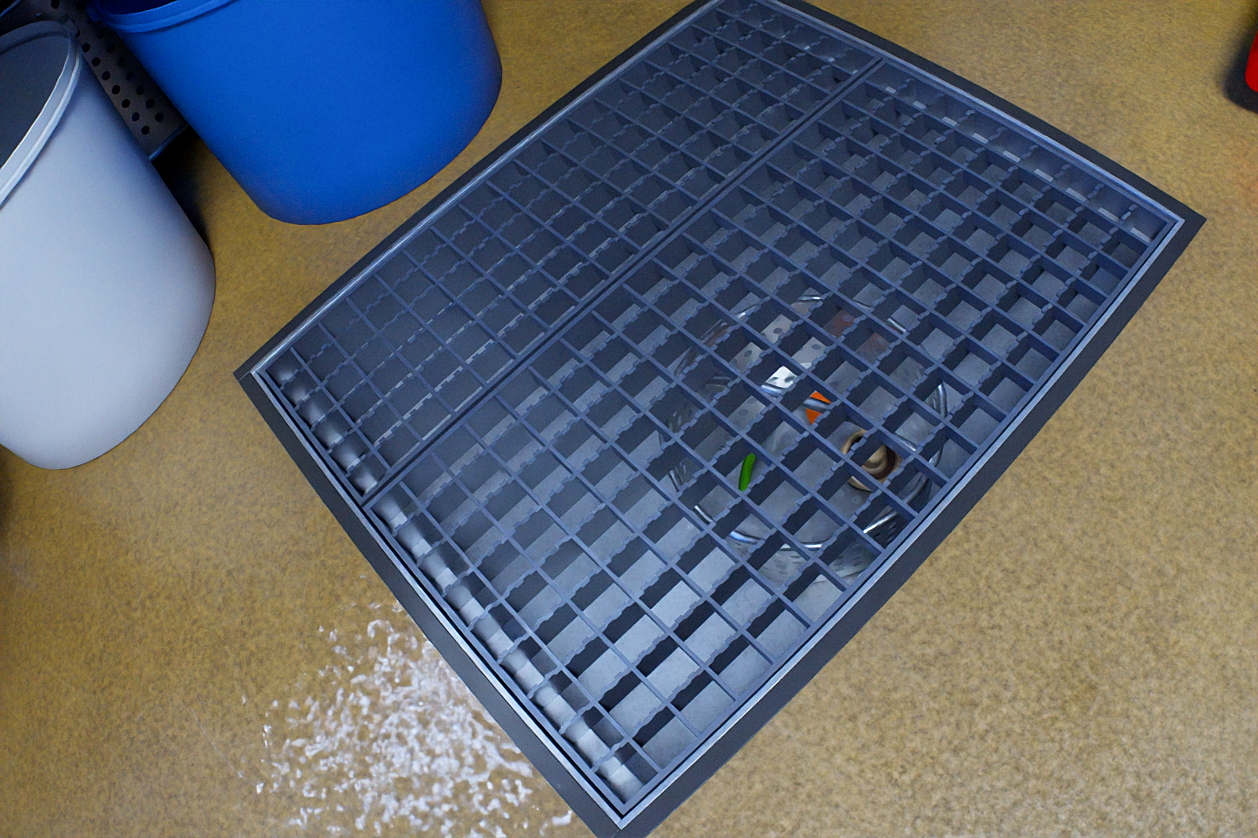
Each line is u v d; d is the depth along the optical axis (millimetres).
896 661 508
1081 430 546
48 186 572
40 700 621
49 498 719
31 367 625
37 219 571
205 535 658
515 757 529
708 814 490
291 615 609
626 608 563
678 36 812
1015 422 559
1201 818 419
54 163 573
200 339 758
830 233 841
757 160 714
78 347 645
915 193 842
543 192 745
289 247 788
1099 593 496
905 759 480
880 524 617
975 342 595
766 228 706
